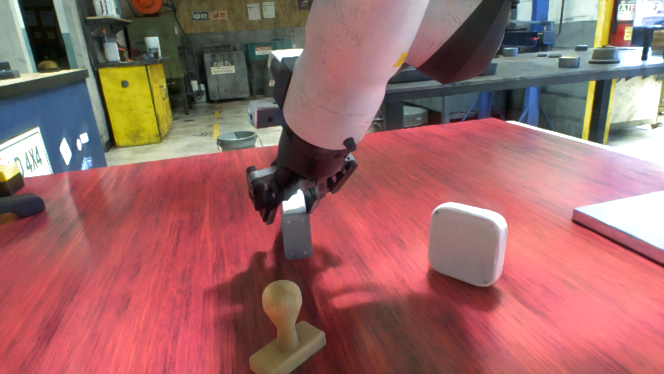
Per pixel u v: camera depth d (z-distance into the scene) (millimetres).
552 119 3775
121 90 4458
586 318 380
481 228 419
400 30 306
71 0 4029
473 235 426
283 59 382
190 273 501
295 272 488
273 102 480
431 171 801
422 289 440
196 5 7520
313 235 576
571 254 486
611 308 390
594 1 3169
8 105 1268
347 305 422
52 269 531
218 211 680
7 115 1254
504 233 413
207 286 472
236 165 926
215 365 355
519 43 3404
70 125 1741
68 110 1743
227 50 7322
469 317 393
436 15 368
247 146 3348
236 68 7389
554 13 3570
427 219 601
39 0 6903
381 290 443
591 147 883
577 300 405
